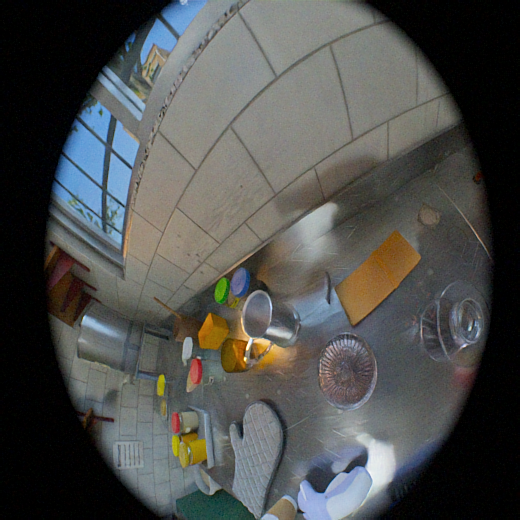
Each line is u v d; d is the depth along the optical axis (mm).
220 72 112
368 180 239
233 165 218
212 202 265
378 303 205
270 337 244
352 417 166
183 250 351
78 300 363
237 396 331
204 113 147
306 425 206
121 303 574
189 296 559
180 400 494
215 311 553
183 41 81
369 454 114
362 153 208
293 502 123
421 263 174
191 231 309
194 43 89
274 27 77
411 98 104
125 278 398
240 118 164
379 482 76
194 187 232
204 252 370
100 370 418
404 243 199
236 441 245
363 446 128
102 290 441
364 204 287
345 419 171
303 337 294
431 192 179
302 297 335
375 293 215
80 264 256
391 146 186
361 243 282
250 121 170
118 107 100
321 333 272
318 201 295
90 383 313
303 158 222
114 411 388
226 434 292
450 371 78
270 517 89
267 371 312
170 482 418
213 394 386
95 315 335
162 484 362
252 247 384
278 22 72
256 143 197
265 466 182
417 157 176
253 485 167
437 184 168
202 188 238
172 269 405
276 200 285
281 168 234
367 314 218
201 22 69
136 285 447
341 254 307
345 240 312
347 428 161
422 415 87
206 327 457
